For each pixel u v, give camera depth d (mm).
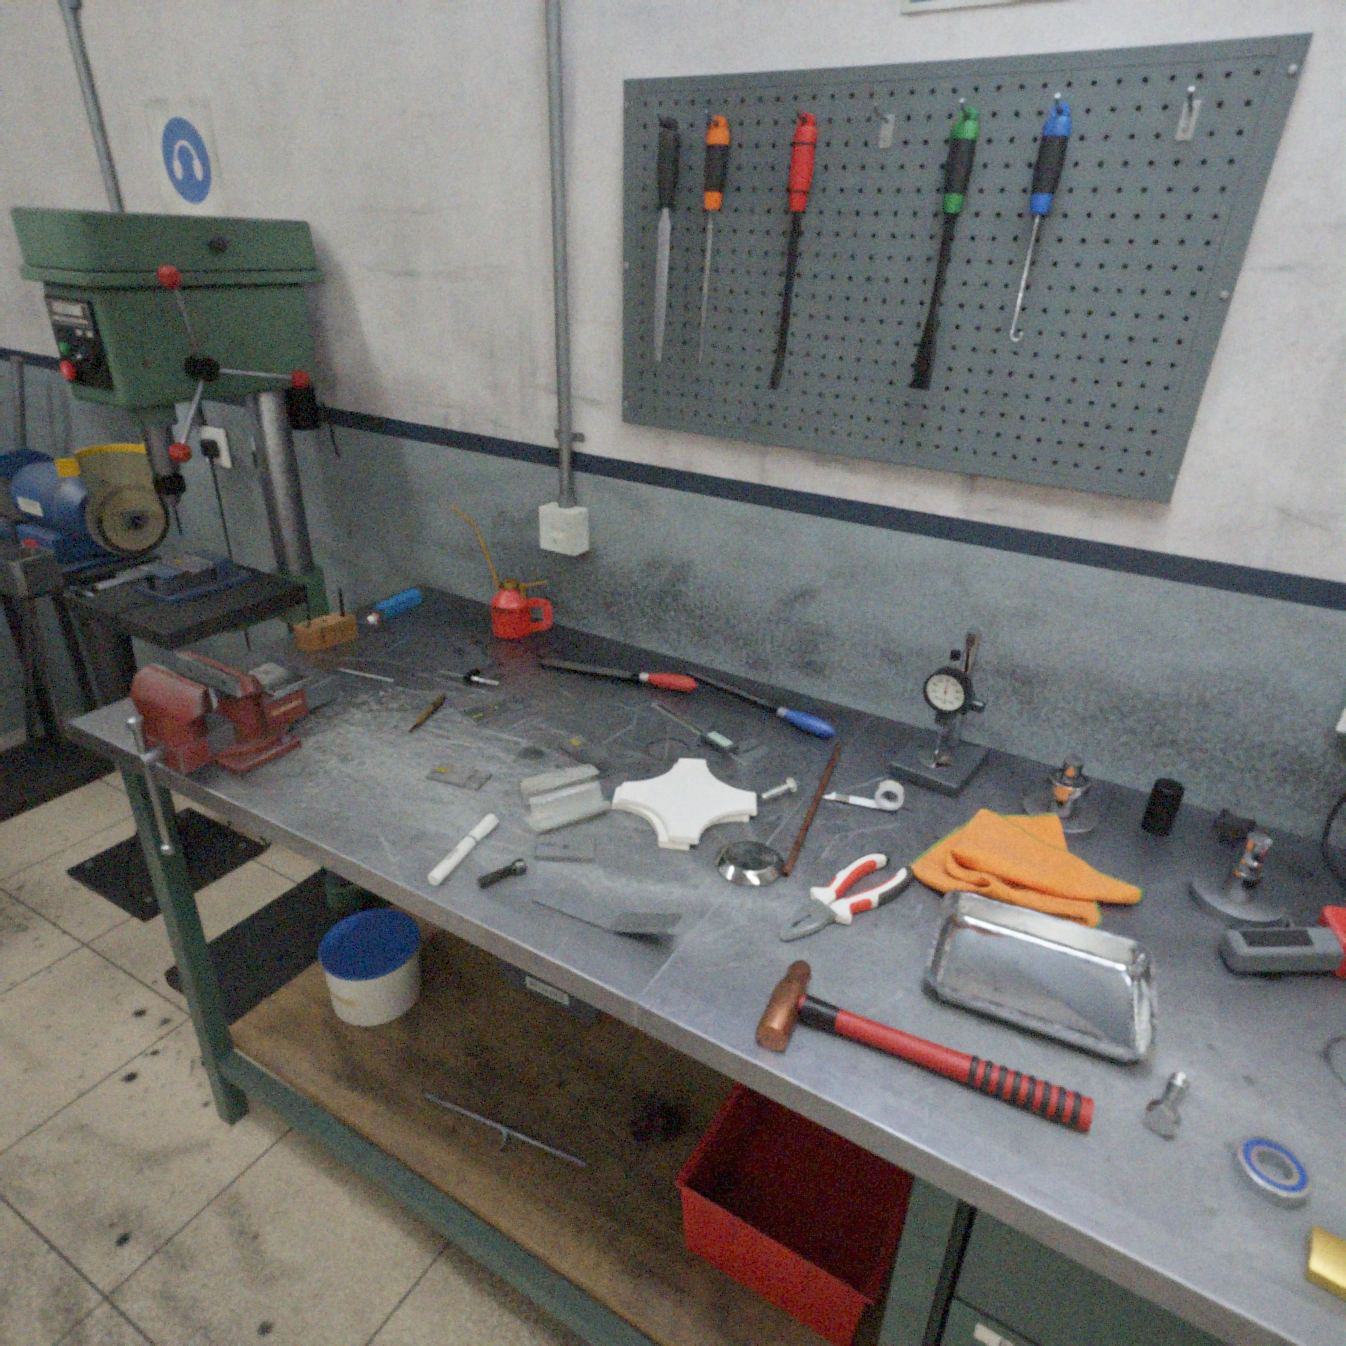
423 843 1086
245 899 2296
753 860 1051
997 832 1109
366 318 1668
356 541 1922
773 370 1229
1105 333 1052
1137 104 963
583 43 1264
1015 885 1045
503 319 1508
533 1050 1664
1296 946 926
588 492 1551
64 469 1579
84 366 1420
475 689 1448
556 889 1011
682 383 1359
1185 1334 724
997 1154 743
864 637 1379
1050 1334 802
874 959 935
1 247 2190
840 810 1175
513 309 1490
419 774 1220
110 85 1786
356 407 1769
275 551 1809
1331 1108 797
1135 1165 740
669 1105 1518
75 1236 1547
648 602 1572
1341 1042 863
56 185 1992
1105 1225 695
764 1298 1296
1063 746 1281
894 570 1313
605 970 909
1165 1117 756
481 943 977
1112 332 1048
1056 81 991
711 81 1176
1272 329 988
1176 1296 668
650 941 948
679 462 1434
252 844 2464
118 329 1383
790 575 1405
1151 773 1231
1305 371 987
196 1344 1406
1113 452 1093
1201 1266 671
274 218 1632
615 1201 1414
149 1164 1661
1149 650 1173
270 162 1647
